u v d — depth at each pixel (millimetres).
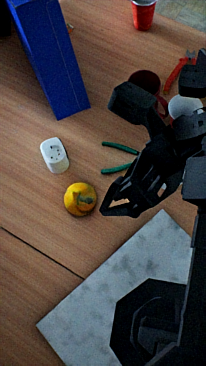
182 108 921
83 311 798
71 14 1127
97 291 812
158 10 2134
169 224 859
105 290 812
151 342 604
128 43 1077
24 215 902
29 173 941
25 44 933
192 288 374
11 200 917
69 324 790
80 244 870
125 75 1037
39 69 892
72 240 874
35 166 948
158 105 997
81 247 867
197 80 599
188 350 359
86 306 801
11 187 930
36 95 1025
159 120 455
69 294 813
